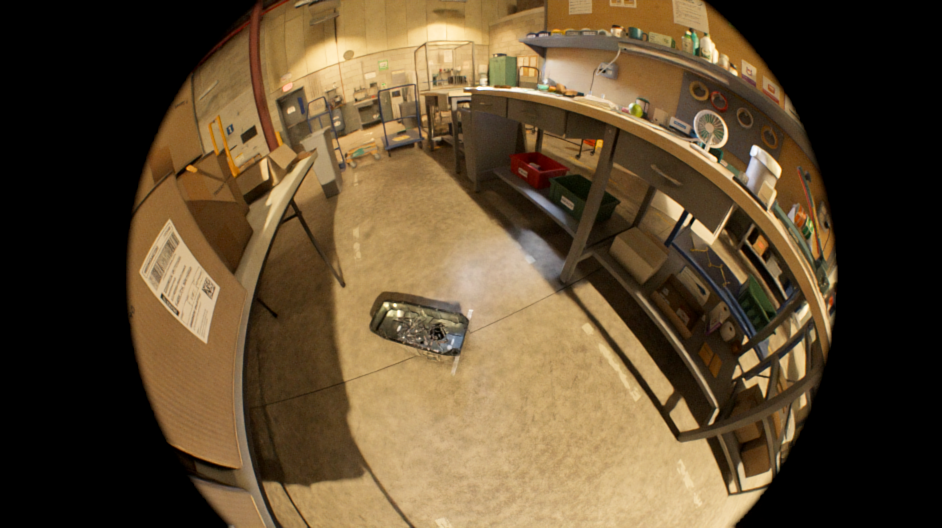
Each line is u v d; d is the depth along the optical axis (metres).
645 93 0.687
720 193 0.296
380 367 0.881
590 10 0.498
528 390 0.824
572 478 0.557
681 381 0.741
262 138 3.257
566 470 0.585
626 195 1.934
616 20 0.442
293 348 0.893
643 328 0.972
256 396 0.655
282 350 0.874
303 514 0.299
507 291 1.154
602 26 0.553
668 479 0.421
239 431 0.112
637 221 1.159
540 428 0.715
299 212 0.751
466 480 0.582
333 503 0.413
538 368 0.885
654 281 0.929
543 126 0.809
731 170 0.382
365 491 0.498
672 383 0.747
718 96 0.293
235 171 1.492
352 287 1.176
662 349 0.878
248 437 0.136
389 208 1.715
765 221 0.172
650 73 0.569
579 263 1.282
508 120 1.566
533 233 1.462
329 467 0.535
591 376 0.841
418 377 0.862
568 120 0.697
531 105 0.798
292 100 3.226
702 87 0.341
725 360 0.577
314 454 0.557
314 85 3.227
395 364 0.896
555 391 0.813
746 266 1.285
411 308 0.985
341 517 0.371
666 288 0.892
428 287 1.176
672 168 0.410
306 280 1.214
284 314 1.030
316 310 1.064
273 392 0.704
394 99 4.630
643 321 0.999
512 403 0.791
